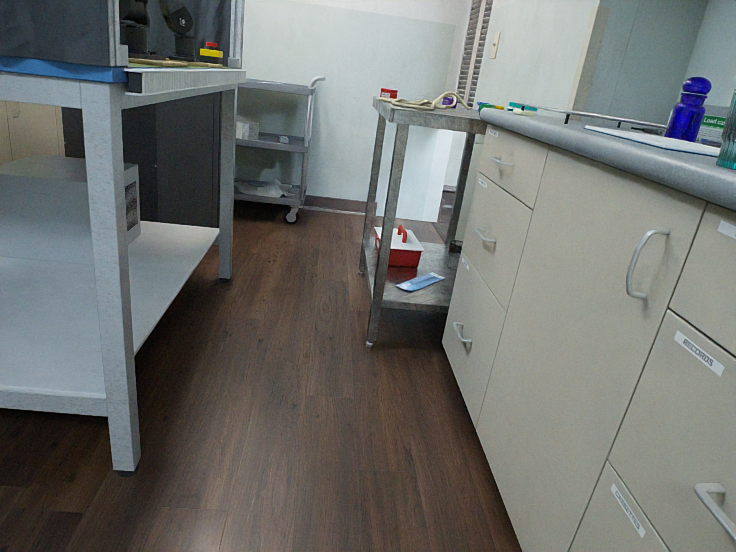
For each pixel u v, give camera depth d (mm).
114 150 875
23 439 1208
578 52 1477
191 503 1105
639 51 1433
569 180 928
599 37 1412
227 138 1980
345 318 2044
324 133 3351
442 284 1990
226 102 1928
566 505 825
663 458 613
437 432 1446
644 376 666
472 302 1434
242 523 1075
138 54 1111
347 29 3113
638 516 646
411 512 1163
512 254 1171
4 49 762
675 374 608
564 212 937
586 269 840
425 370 1752
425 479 1267
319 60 3174
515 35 2025
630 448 678
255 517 1094
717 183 540
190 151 2358
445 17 3116
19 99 823
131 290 1521
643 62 1446
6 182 1532
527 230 1099
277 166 3418
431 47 3180
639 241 705
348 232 3138
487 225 1368
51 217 1583
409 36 3148
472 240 1490
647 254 685
